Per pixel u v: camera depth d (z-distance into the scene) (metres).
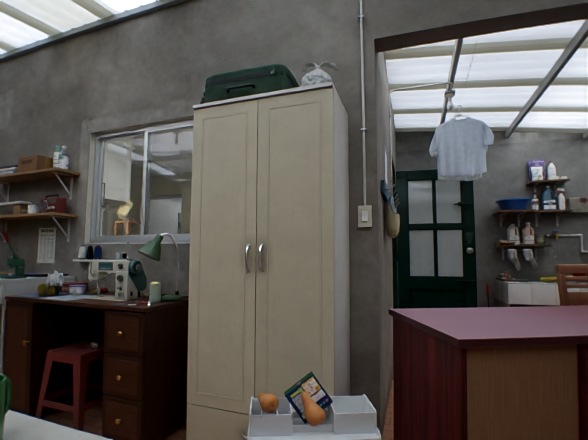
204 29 2.431
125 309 1.781
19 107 3.085
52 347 2.133
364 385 1.879
